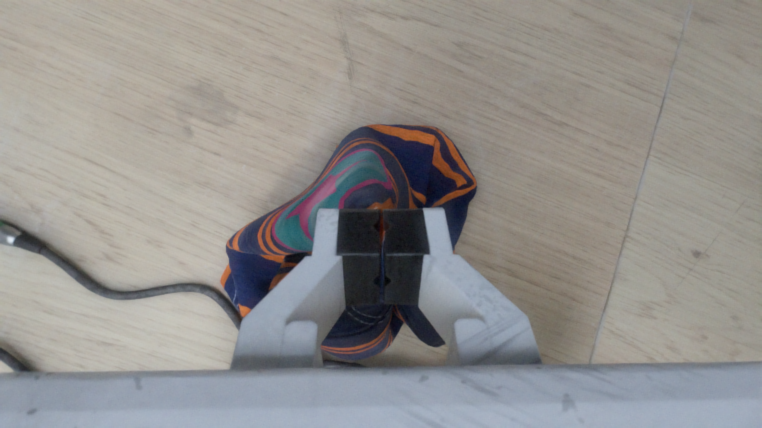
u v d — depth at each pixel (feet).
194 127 1.099
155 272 1.033
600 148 1.166
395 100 1.149
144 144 1.083
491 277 1.087
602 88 1.197
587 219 1.130
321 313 0.304
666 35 1.240
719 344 1.098
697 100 1.211
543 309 1.082
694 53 1.236
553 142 1.160
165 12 1.146
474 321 0.259
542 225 1.119
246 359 0.240
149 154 1.079
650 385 0.205
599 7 1.240
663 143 1.182
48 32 1.115
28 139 1.065
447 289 0.291
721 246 1.143
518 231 1.112
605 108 1.187
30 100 1.082
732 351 1.097
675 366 0.215
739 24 1.263
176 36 1.137
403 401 0.198
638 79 1.210
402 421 0.191
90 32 1.122
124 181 1.064
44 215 1.037
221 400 0.198
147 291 1.006
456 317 0.294
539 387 0.204
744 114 1.214
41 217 1.036
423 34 1.187
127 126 1.087
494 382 0.206
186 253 1.045
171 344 1.008
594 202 1.139
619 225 1.133
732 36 1.255
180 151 1.086
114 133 1.082
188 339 1.013
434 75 1.169
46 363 0.983
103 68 1.109
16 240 0.988
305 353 0.243
